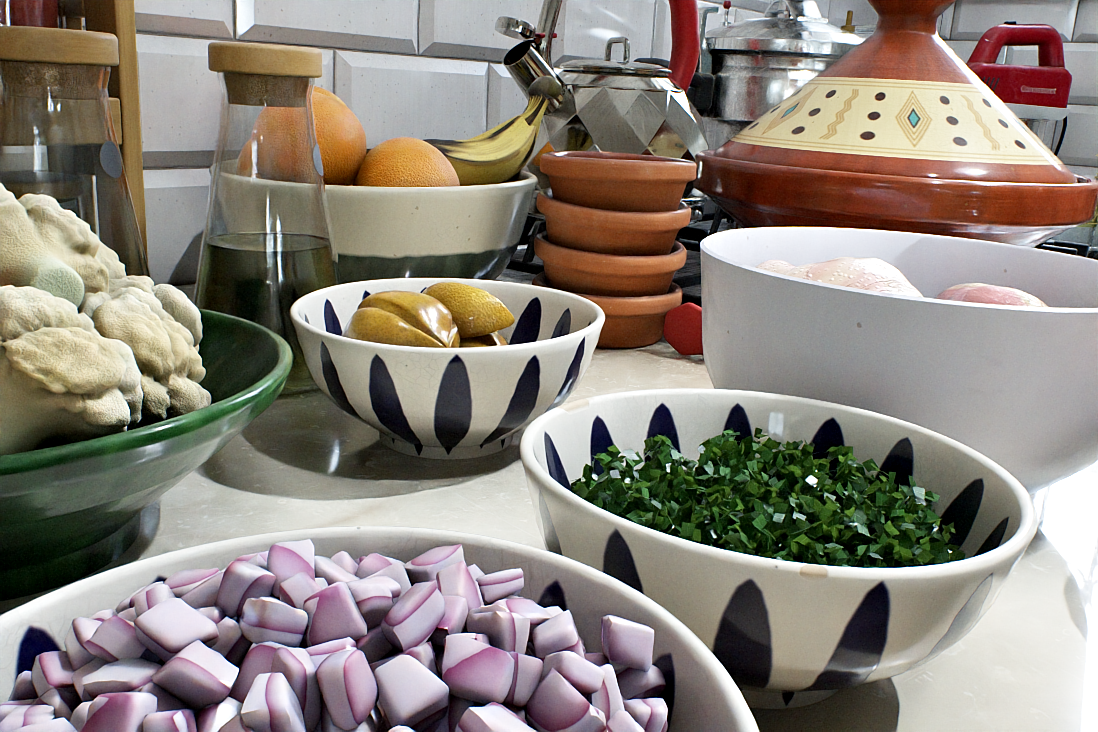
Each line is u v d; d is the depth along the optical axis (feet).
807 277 1.480
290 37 2.736
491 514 1.337
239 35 2.619
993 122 2.256
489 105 3.417
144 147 2.464
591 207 2.137
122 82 1.809
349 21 2.862
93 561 1.121
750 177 2.281
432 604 0.556
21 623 0.635
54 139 1.738
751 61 3.473
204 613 0.566
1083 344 1.185
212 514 1.288
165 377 1.076
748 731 0.566
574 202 2.157
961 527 1.028
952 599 0.801
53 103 1.724
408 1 3.016
